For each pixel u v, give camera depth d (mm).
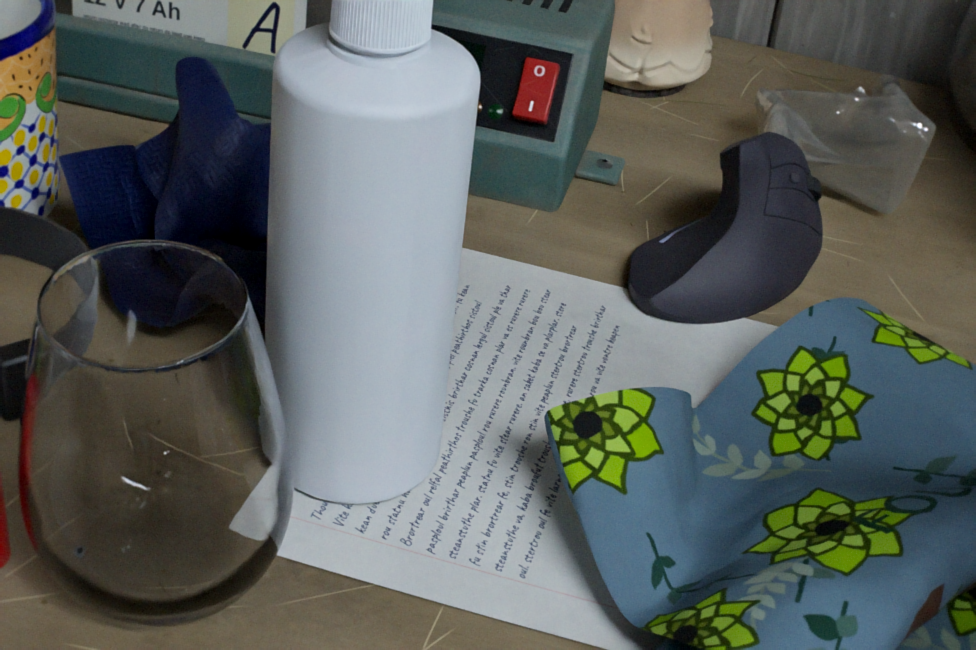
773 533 541
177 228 636
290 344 523
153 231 658
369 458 542
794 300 698
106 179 641
